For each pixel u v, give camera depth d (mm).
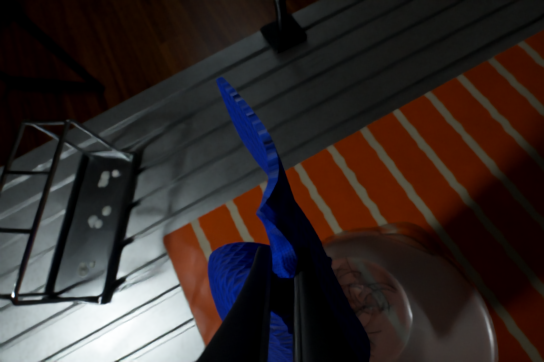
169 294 426
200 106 507
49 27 1911
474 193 408
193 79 526
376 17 528
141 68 1705
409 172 428
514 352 347
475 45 482
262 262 86
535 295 362
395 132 450
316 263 127
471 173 417
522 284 367
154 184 471
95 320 415
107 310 418
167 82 531
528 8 492
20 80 1741
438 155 431
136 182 476
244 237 427
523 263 375
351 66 496
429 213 407
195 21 1770
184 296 411
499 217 395
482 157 422
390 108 464
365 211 418
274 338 118
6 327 427
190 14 1793
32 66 1818
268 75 522
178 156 481
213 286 162
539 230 384
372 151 444
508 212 396
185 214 449
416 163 431
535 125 428
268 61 519
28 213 482
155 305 412
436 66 478
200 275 417
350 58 509
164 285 419
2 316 433
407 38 501
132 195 469
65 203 479
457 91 459
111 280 430
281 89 498
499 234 388
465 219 399
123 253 441
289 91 505
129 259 437
